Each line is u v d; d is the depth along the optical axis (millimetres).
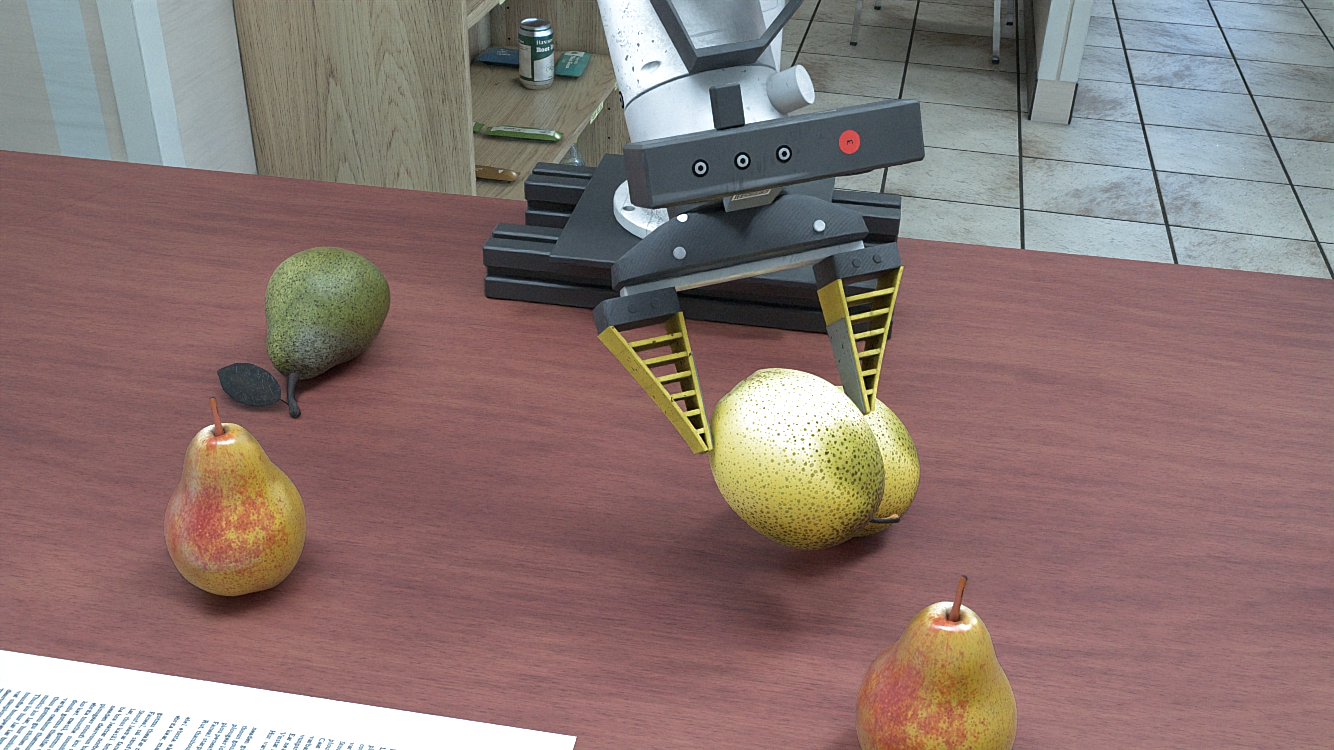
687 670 624
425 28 1718
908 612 662
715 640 642
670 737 589
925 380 848
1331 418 822
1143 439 797
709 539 707
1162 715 607
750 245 609
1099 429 805
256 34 1775
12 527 700
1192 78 4005
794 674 624
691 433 600
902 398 829
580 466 759
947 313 923
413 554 690
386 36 1736
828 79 3915
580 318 904
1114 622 660
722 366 856
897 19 4434
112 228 1002
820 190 981
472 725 591
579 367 850
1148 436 800
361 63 1763
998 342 891
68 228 1000
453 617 651
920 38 4267
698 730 593
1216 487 758
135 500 722
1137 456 782
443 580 673
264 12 1756
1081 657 638
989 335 898
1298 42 4332
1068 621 659
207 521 622
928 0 4631
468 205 1052
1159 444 793
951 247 1011
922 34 4303
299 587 666
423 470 752
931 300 938
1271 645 648
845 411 596
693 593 670
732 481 596
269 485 635
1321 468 776
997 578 686
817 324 890
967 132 3585
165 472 744
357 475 747
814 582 679
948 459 774
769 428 584
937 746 527
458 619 649
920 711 530
